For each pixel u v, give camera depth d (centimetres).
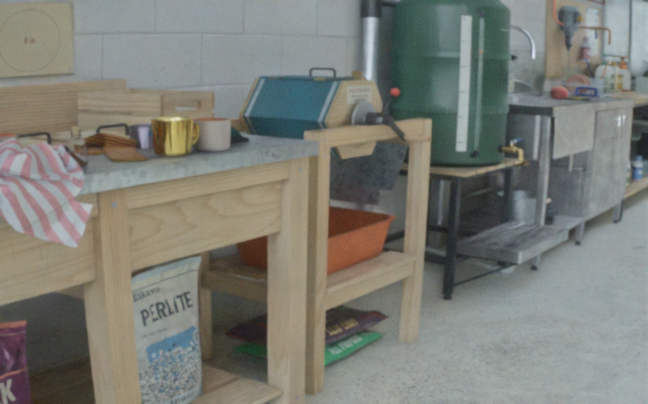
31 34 204.4
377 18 322.4
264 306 310.6
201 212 177.6
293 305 206.9
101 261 154.2
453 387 244.1
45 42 208.8
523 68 465.2
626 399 231.5
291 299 205.8
